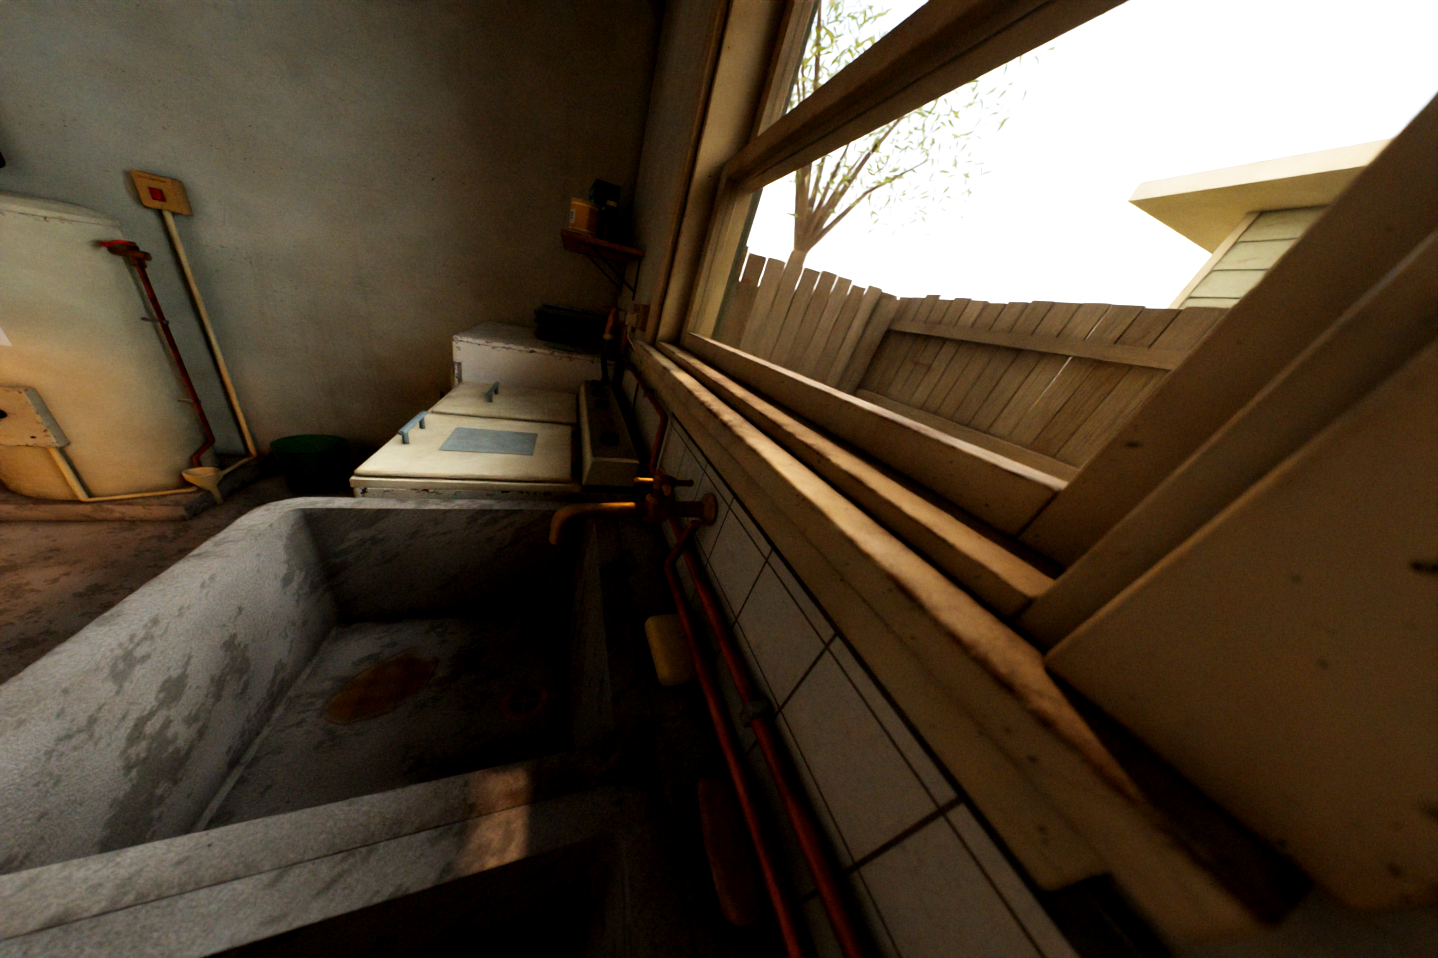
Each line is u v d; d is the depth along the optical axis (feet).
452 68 4.282
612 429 3.099
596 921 1.081
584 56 4.521
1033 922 0.509
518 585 2.542
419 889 0.836
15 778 0.951
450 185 4.813
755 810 0.952
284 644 1.863
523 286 5.647
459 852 0.899
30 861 0.984
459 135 4.590
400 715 1.915
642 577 1.918
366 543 2.076
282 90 4.033
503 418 3.385
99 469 4.280
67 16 3.462
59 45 3.530
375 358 5.620
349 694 1.953
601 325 5.122
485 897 0.966
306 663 2.030
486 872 0.891
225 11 3.677
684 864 0.961
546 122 4.743
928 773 0.660
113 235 3.796
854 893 0.778
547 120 4.735
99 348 3.896
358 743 1.774
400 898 0.827
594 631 1.777
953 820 0.615
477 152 4.716
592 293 5.964
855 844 0.788
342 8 3.856
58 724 1.029
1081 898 0.461
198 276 4.624
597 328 5.140
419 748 1.804
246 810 1.502
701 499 1.681
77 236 3.554
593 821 1.001
